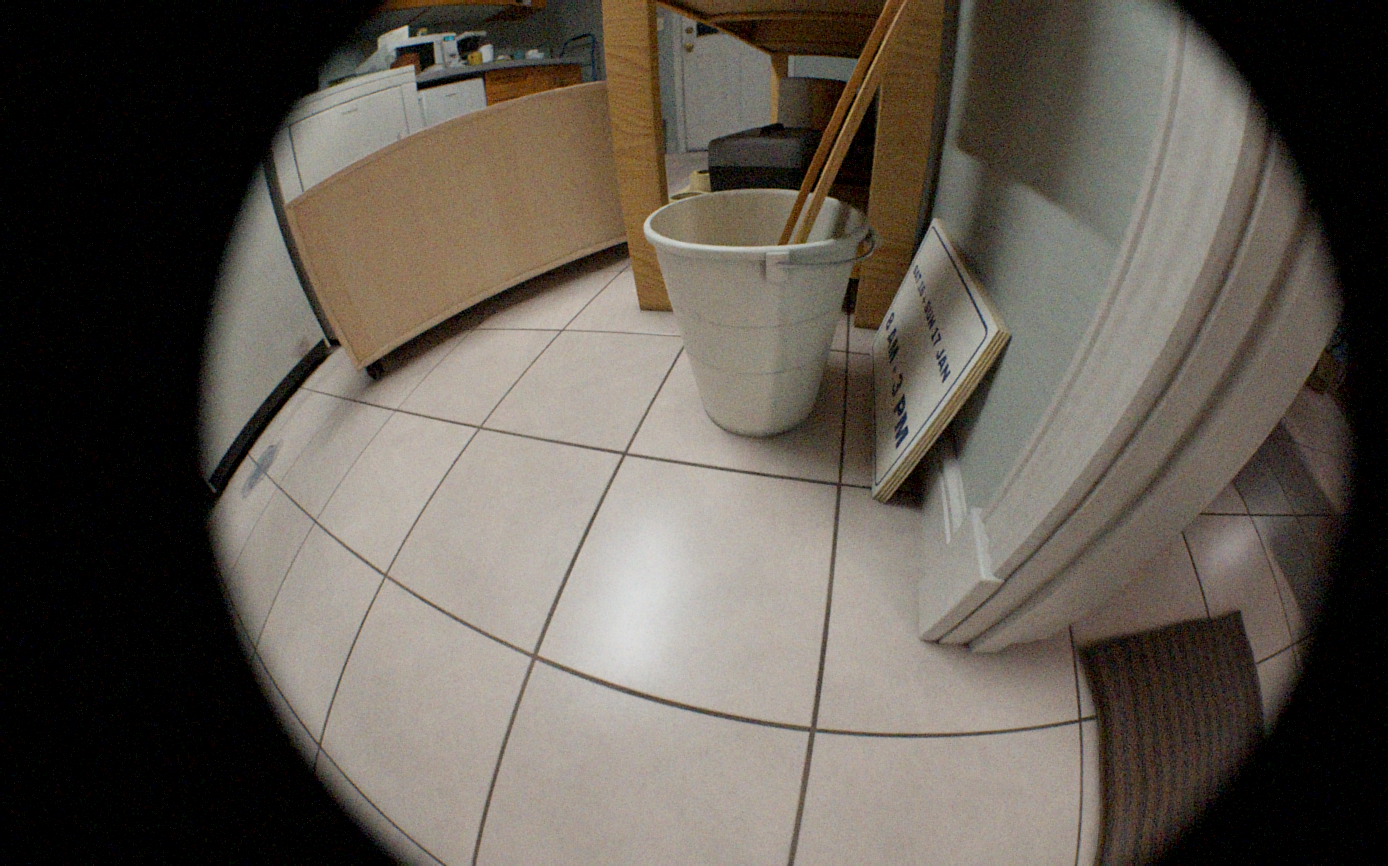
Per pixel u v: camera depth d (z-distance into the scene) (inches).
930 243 22.17
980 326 14.07
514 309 35.65
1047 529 8.61
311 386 27.87
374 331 25.56
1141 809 7.19
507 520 18.78
